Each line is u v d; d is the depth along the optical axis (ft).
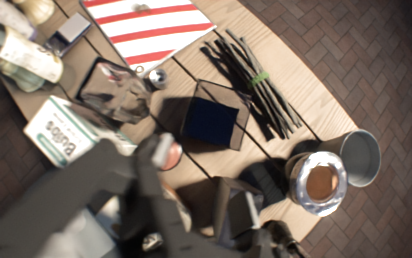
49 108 0.594
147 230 0.208
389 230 3.237
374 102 3.538
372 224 3.213
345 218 3.171
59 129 0.590
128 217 0.208
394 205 3.311
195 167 1.041
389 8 3.975
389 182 3.356
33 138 0.576
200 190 1.029
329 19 3.661
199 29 1.115
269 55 1.160
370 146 0.896
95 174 0.169
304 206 0.729
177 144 0.922
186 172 1.033
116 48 1.054
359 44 3.680
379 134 3.453
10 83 0.979
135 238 0.211
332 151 0.906
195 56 1.113
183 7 1.125
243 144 1.079
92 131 0.643
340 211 3.176
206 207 1.021
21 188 2.675
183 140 1.051
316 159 0.757
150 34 1.082
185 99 1.078
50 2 1.041
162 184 0.241
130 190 0.243
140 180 0.216
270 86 0.972
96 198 0.965
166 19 1.104
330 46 3.565
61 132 0.590
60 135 0.589
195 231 0.998
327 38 3.584
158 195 0.218
